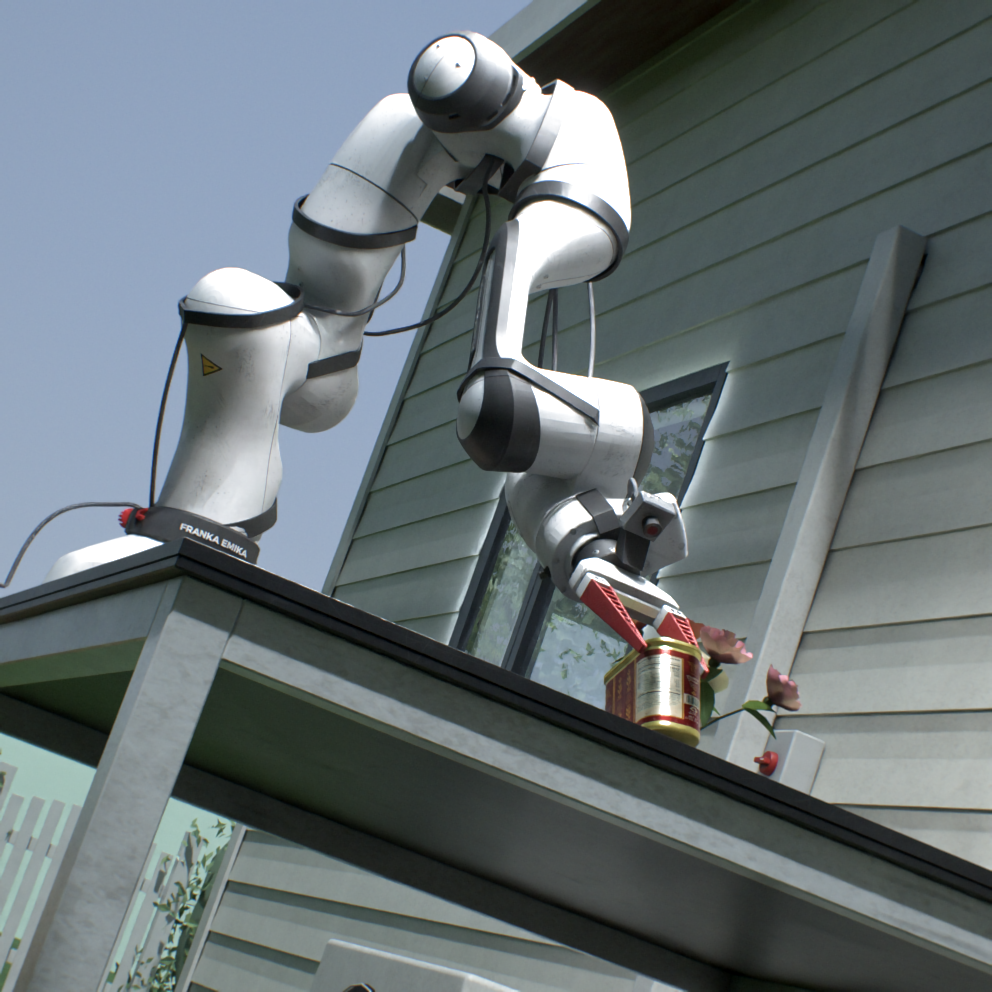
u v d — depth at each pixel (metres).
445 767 2.191
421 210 2.508
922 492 3.973
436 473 6.696
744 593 4.468
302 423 2.536
